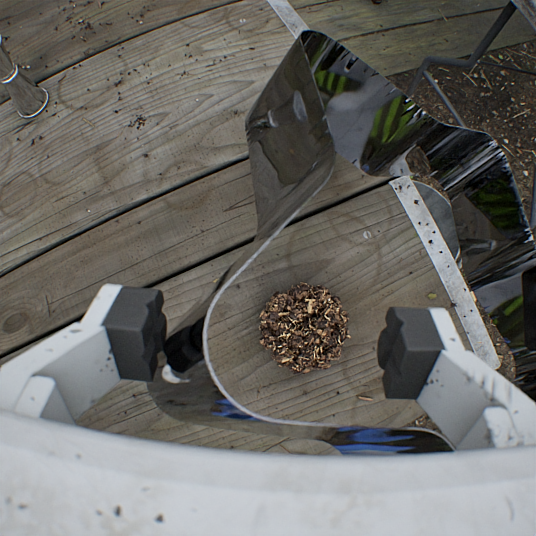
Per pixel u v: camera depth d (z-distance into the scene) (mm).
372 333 351
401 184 379
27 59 407
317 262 362
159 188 373
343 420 335
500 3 1455
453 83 1336
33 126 386
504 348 1142
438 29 1393
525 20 1441
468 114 1309
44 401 59
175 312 351
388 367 89
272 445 330
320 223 370
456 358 76
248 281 358
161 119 388
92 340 76
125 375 88
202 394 77
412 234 370
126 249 361
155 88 396
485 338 351
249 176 377
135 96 394
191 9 422
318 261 363
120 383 337
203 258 363
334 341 313
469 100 1323
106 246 361
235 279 358
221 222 368
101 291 88
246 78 400
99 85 397
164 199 371
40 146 381
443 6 1427
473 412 71
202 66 403
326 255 364
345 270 361
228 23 417
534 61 1391
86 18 420
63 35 414
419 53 1357
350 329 351
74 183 373
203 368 72
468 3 1442
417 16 1403
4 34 416
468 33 1398
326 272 361
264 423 77
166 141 383
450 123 1297
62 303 349
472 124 1302
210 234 365
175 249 362
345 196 377
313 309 310
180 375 83
